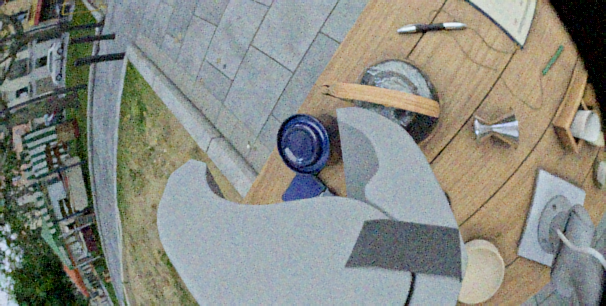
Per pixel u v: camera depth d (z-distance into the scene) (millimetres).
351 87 237
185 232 73
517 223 224
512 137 175
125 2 2295
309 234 58
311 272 51
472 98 237
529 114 157
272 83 1338
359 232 54
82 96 4934
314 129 382
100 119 4258
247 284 54
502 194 241
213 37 1498
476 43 185
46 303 15534
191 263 63
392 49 302
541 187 163
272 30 1184
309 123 388
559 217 120
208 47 1570
